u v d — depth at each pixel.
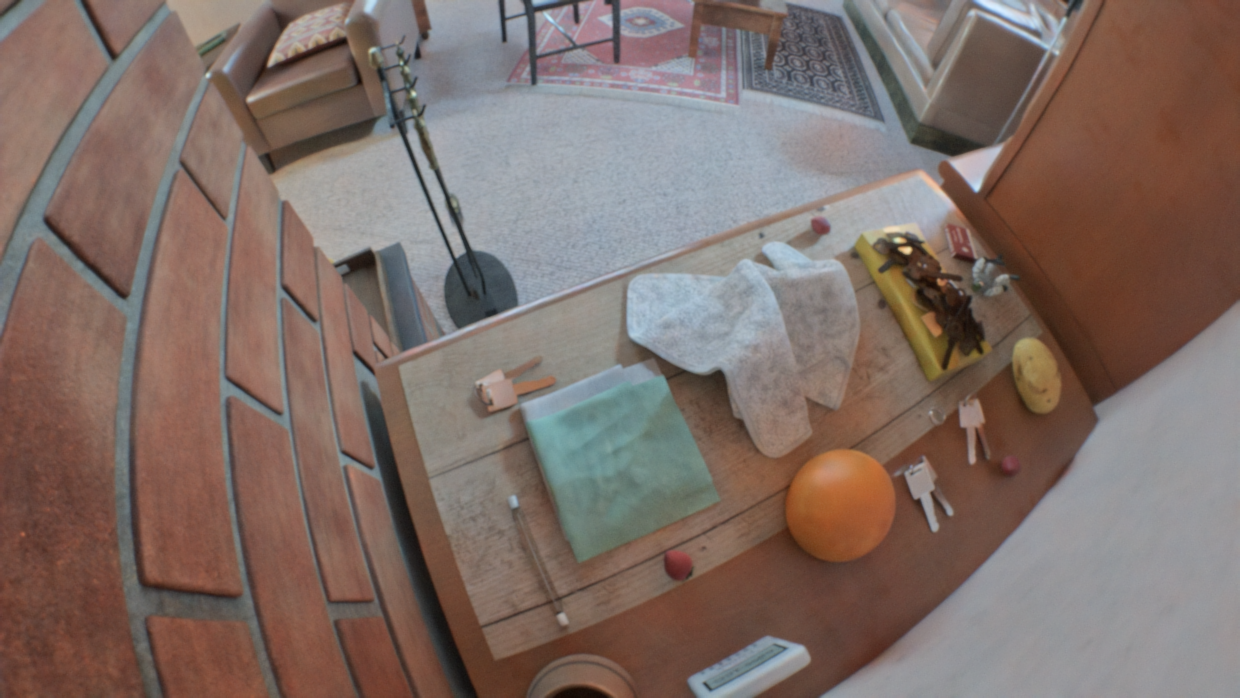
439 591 0.365
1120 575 0.153
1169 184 0.268
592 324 0.486
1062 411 0.422
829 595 0.357
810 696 0.314
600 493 0.399
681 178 1.649
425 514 0.398
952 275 0.458
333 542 0.269
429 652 0.319
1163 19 0.175
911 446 0.417
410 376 0.461
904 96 1.816
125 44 0.140
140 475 0.123
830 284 0.437
